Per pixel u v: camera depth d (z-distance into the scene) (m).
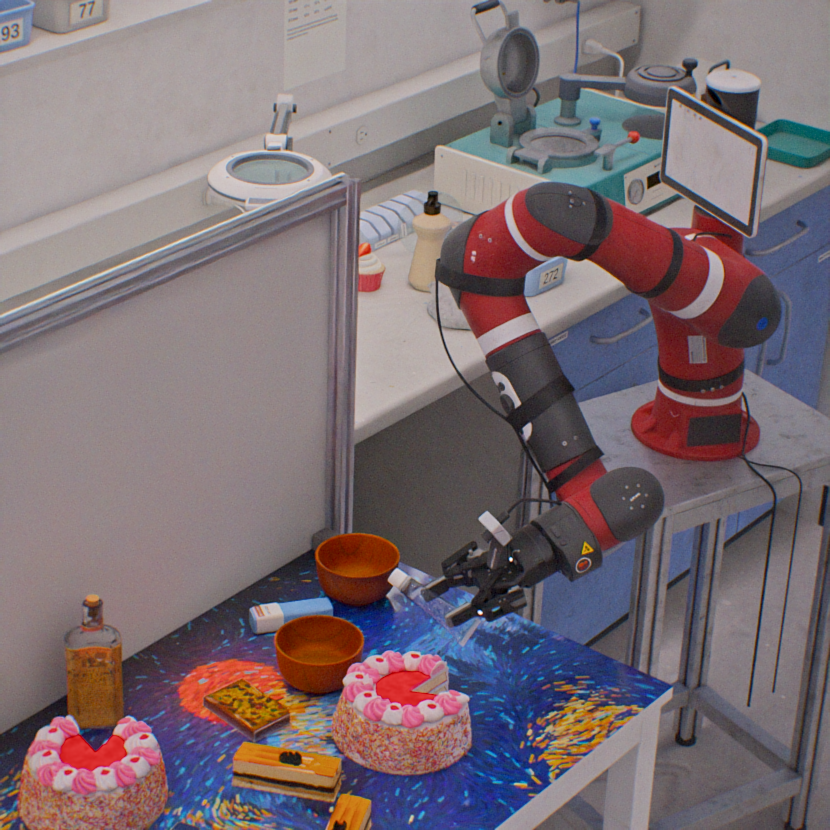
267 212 2.912
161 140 3.762
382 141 4.135
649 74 4.185
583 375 3.933
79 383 2.743
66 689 2.919
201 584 3.082
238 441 3.043
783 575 4.732
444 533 4.078
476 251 3.054
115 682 2.829
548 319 3.735
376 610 3.130
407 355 3.592
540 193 2.991
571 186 3.024
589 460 3.068
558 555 2.895
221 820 2.701
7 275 3.471
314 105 4.059
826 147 4.504
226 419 3.005
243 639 3.053
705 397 3.493
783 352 4.484
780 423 3.630
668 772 4.101
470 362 3.582
